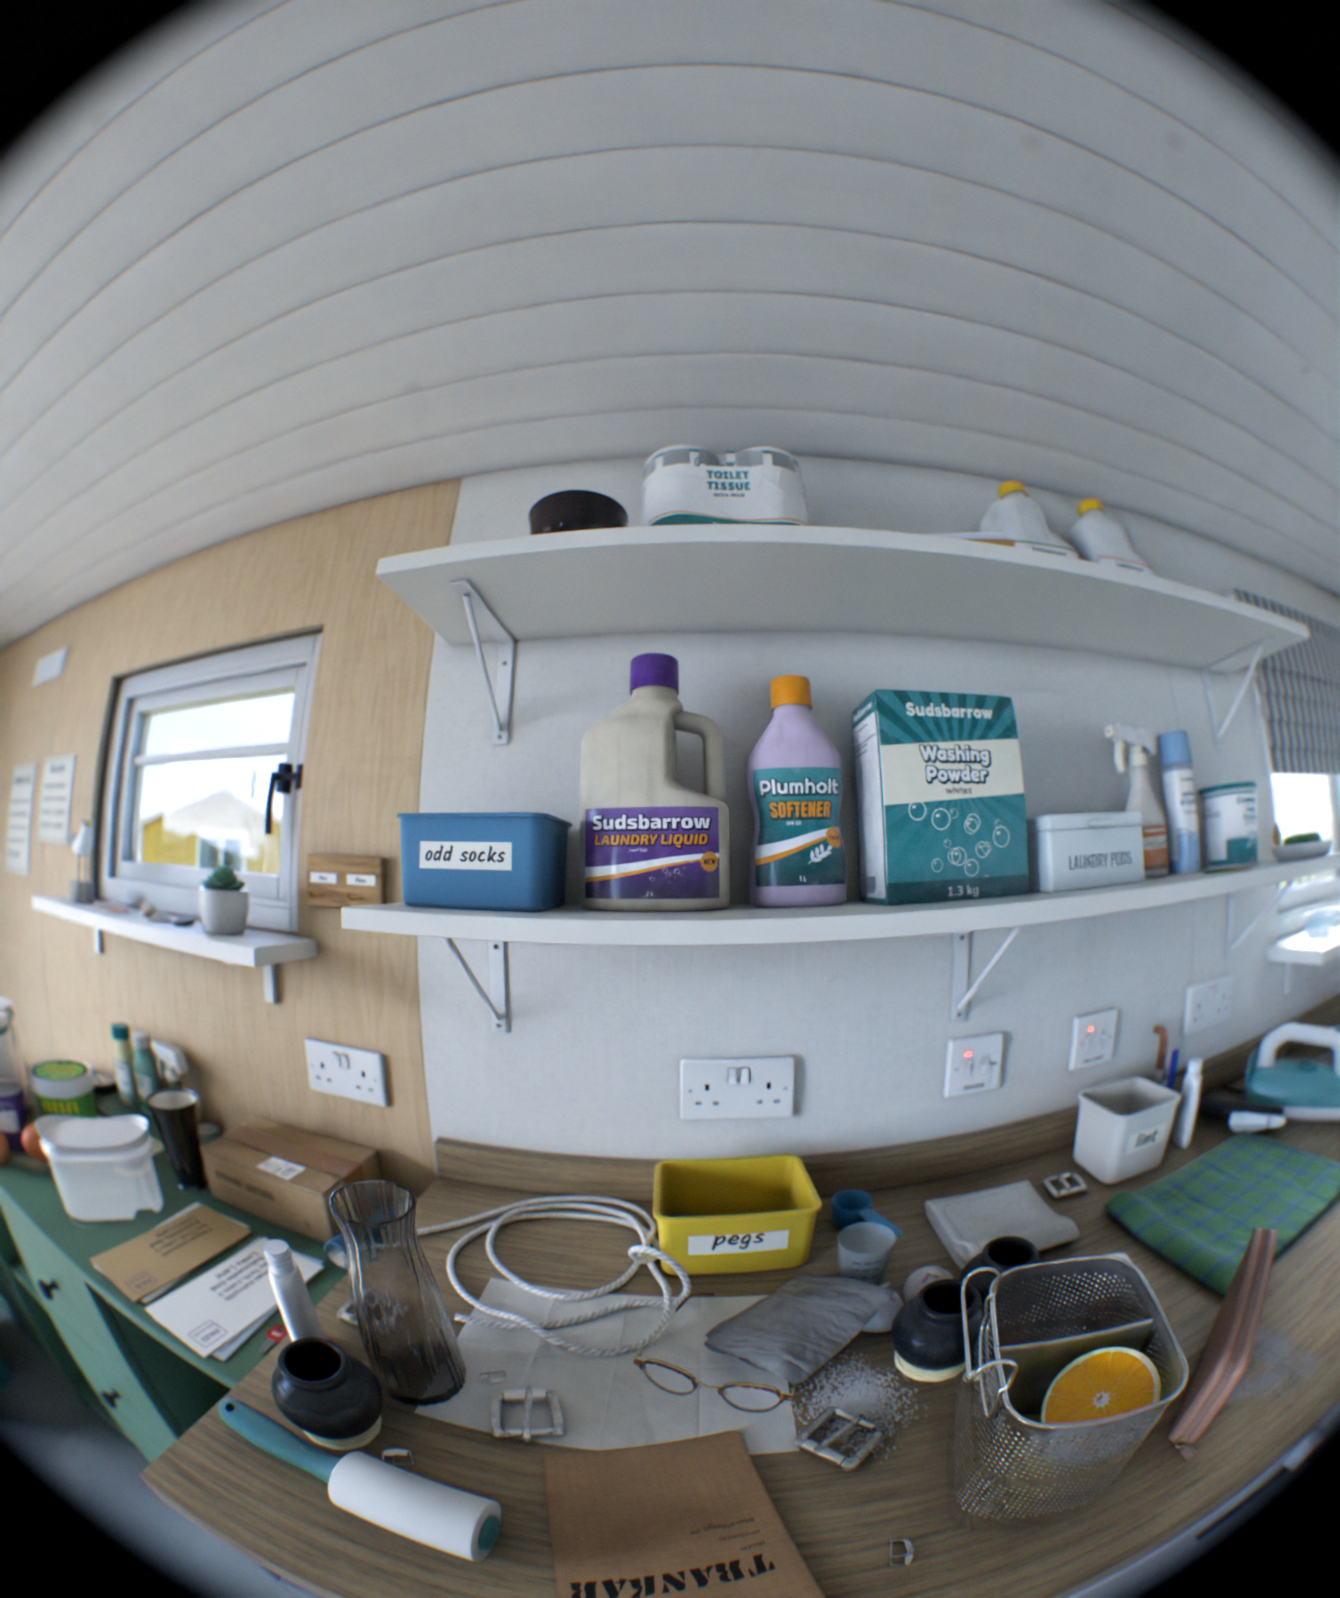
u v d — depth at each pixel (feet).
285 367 1.616
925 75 0.521
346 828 2.363
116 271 0.712
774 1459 0.638
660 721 1.952
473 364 1.872
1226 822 1.805
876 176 0.975
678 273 1.495
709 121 0.841
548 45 0.518
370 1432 0.580
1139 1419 0.258
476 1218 1.738
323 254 1.133
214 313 1.182
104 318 0.882
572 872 2.280
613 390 2.110
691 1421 0.793
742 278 1.507
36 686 2.753
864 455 2.458
